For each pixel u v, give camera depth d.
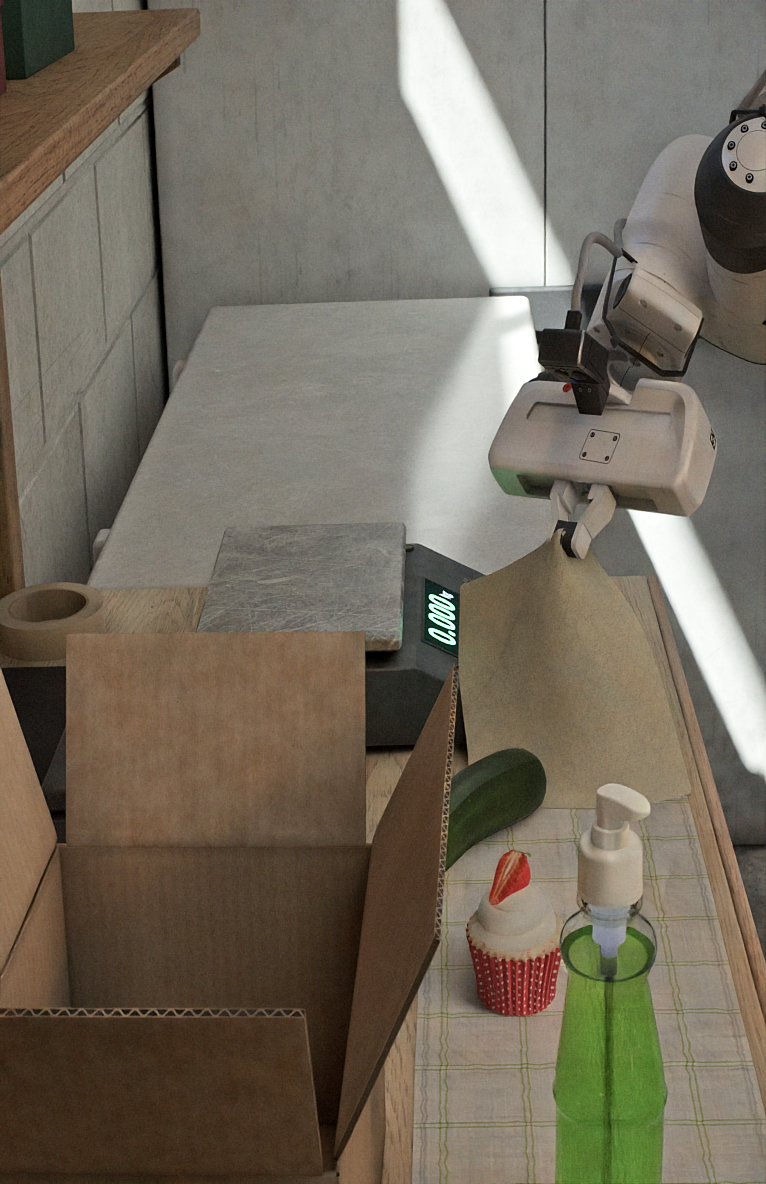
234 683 1.060
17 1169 0.810
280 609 1.572
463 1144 1.086
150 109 3.169
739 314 1.473
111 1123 0.784
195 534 2.156
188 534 2.157
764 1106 1.109
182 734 1.062
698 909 1.303
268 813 1.056
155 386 3.178
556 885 1.340
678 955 1.254
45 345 2.310
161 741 1.063
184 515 2.215
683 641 3.346
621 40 3.070
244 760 1.058
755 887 3.317
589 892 0.899
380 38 3.083
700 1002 1.203
